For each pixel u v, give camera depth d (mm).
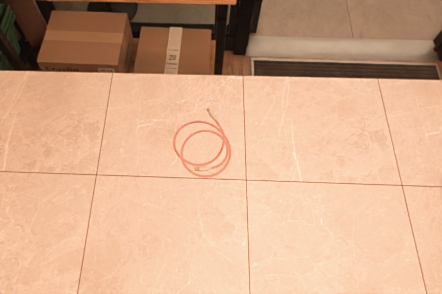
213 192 911
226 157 946
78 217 893
